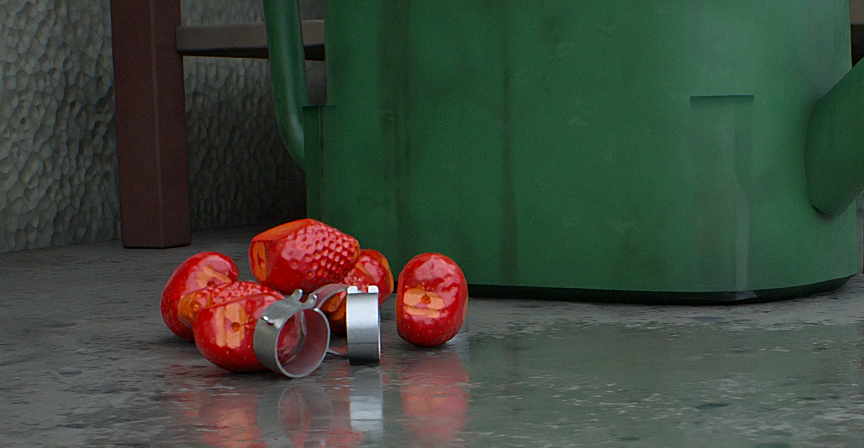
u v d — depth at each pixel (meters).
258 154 1.723
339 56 0.993
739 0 0.880
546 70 0.918
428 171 0.965
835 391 0.619
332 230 0.769
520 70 0.926
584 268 0.919
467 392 0.633
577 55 0.907
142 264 1.241
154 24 1.365
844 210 0.931
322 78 1.827
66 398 0.636
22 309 0.950
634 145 0.896
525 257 0.938
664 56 0.884
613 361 0.705
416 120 0.965
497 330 0.815
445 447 0.528
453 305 0.747
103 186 1.504
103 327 0.858
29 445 0.543
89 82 1.481
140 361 0.732
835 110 0.903
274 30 1.104
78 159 1.472
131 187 1.390
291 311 0.665
